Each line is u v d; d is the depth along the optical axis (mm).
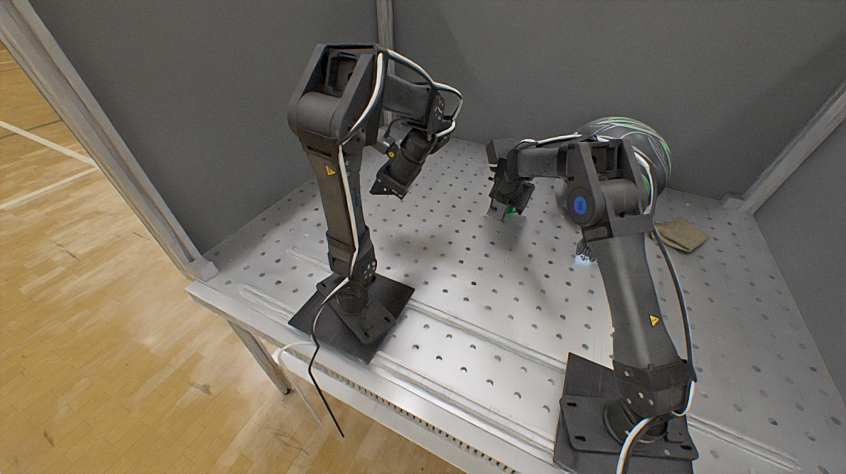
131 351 1347
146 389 1236
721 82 831
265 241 808
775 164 874
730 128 881
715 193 994
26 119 2963
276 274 729
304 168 989
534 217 911
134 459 1071
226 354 1349
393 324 604
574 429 478
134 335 1401
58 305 1502
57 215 1977
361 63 368
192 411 1184
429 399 538
